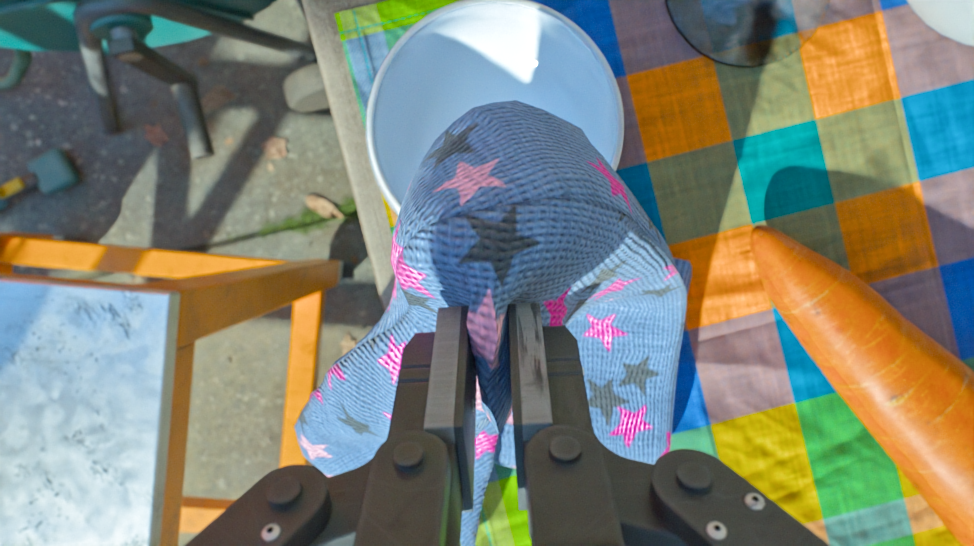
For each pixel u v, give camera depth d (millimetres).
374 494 97
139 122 1090
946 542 284
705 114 275
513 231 132
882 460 282
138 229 1096
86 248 890
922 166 278
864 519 283
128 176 1093
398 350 178
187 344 459
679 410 278
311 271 824
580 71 246
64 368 421
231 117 1095
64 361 420
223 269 897
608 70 220
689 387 278
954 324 281
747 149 276
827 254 278
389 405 189
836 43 275
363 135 271
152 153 1093
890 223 279
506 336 137
